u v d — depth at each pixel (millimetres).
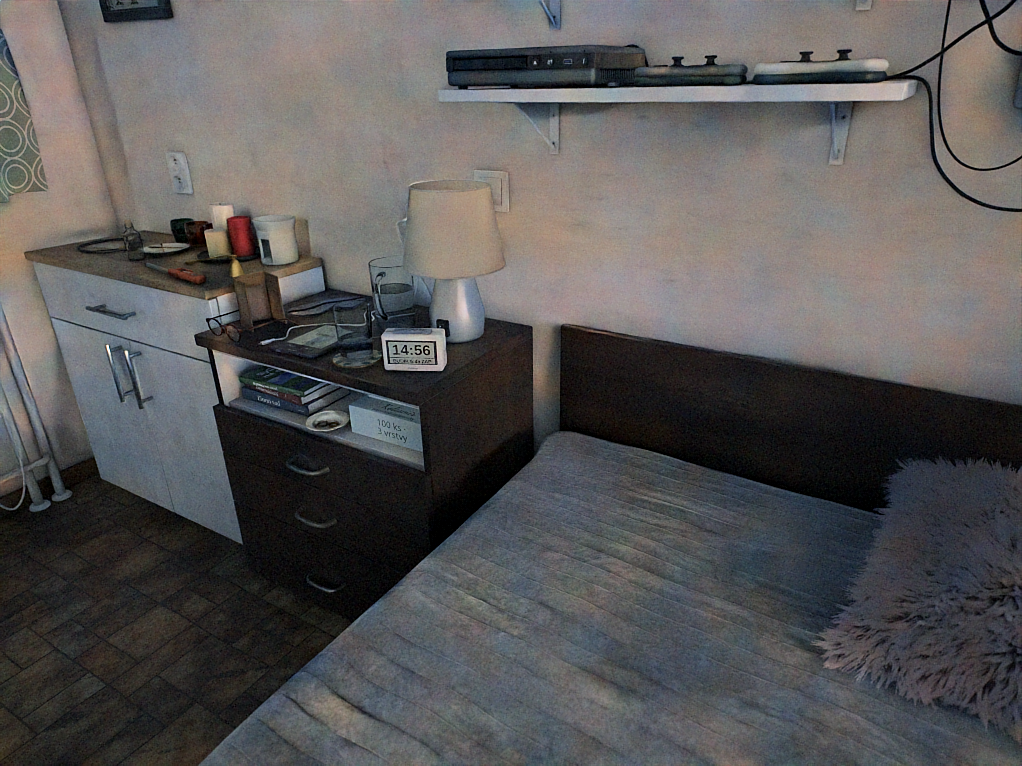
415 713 810
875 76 833
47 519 2077
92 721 1418
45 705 1457
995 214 1001
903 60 993
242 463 1552
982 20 934
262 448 1486
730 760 740
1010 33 924
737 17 1083
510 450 1505
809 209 1127
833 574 1024
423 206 1258
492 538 1111
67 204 2087
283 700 828
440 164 1478
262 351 1360
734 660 876
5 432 2067
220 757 759
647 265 1311
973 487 972
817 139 1085
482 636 920
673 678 849
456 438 1303
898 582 863
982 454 1090
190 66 1777
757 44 1081
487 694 833
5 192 1616
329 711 815
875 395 1142
